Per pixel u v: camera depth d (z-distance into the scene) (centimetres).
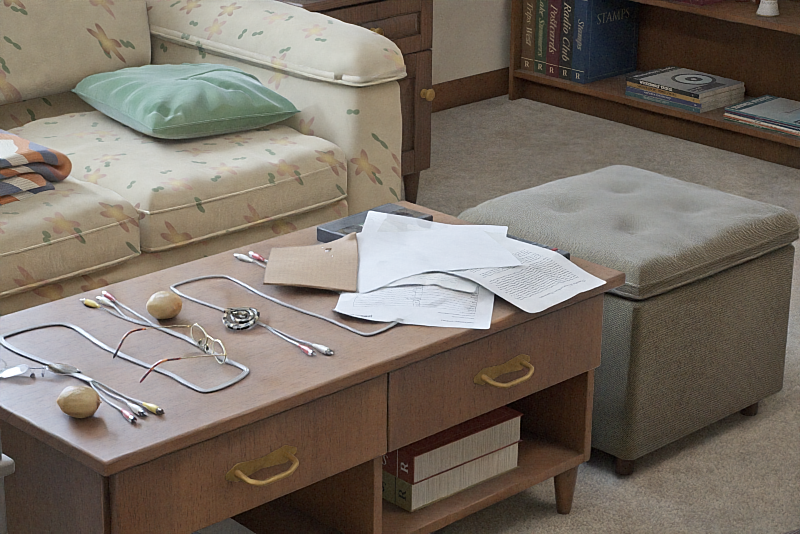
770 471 341.8
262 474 264.0
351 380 269.0
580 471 340.7
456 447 303.0
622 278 308.7
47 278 349.3
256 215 382.2
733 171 517.7
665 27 572.7
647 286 322.7
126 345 277.5
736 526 321.6
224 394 261.1
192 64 414.9
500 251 310.3
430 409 286.1
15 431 259.4
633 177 368.3
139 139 394.0
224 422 253.4
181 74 405.0
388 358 273.9
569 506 324.6
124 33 428.0
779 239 347.7
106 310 289.8
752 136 528.6
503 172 514.7
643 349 326.9
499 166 519.8
